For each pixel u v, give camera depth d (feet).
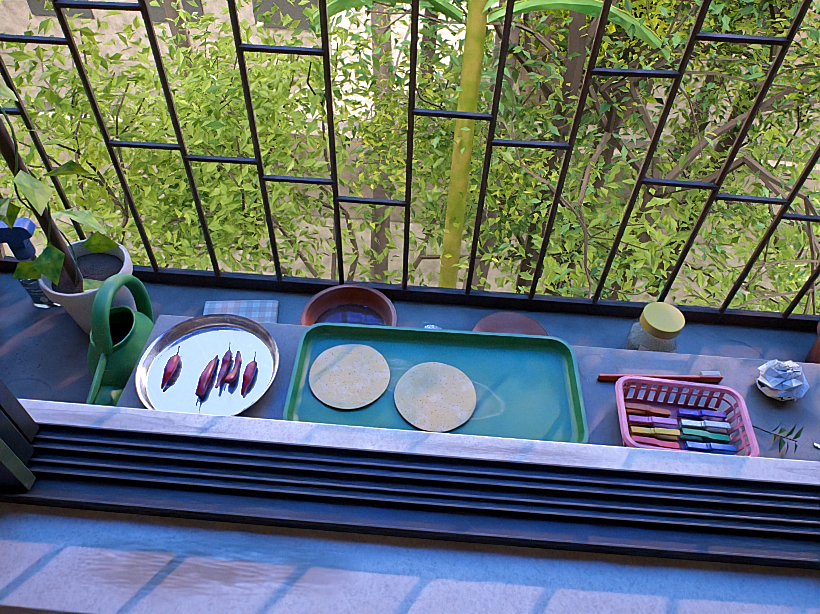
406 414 2.700
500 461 2.182
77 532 2.023
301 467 2.141
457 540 2.034
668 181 3.137
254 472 2.153
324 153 20.391
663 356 3.002
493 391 2.818
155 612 1.862
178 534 2.031
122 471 2.138
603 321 3.869
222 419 2.342
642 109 19.177
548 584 1.959
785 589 1.969
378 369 2.866
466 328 3.791
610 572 1.991
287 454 2.206
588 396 2.822
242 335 3.003
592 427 2.707
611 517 2.050
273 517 2.012
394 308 3.641
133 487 2.098
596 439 2.666
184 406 2.709
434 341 3.002
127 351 3.097
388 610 1.890
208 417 2.346
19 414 2.097
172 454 2.190
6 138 2.775
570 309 3.887
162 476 2.130
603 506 2.090
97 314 2.960
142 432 2.214
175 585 1.919
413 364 2.911
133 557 1.973
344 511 2.065
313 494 2.072
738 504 2.099
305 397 2.761
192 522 2.060
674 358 2.996
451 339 2.997
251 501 2.078
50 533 2.017
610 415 2.754
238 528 2.052
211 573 1.945
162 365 2.860
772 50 16.425
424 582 1.951
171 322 3.050
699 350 3.729
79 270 3.452
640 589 1.957
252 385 2.799
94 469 2.139
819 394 2.872
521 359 2.954
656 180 3.139
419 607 1.899
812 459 2.630
